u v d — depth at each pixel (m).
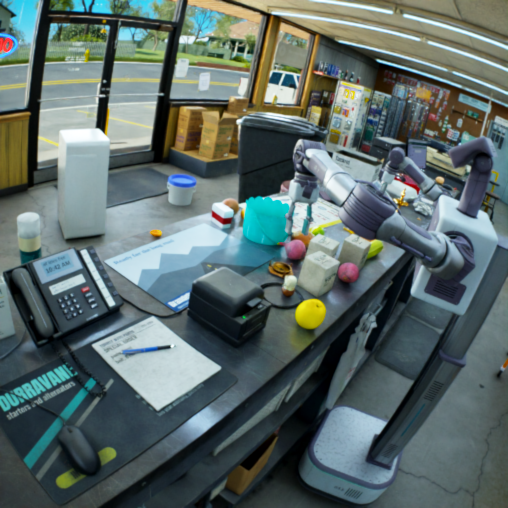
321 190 2.240
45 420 0.609
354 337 1.524
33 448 0.544
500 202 9.034
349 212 0.772
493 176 9.128
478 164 0.962
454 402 2.214
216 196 4.661
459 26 2.679
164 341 0.891
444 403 2.199
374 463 1.453
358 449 1.528
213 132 5.034
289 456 1.731
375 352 2.596
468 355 2.713
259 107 6.676
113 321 0.922
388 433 1.398
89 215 3.085
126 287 1.059
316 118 7.878
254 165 3.283
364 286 1.329
